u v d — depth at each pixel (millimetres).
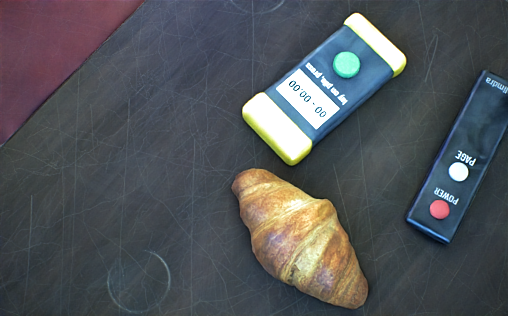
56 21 1065
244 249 681
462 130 695
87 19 1067
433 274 675
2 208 690
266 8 758
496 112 701
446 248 683
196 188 698
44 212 690
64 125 716
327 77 708
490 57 743
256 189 668
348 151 711
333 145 713
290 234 636
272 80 733
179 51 742
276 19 754
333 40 720
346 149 712
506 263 679
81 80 731
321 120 694
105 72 734
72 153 708
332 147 712
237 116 721
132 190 697
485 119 699
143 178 701
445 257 680
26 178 700
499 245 684
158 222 688
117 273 673
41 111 721
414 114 724
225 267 675
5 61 1045
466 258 680
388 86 732
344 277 640
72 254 678
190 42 745
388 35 750
